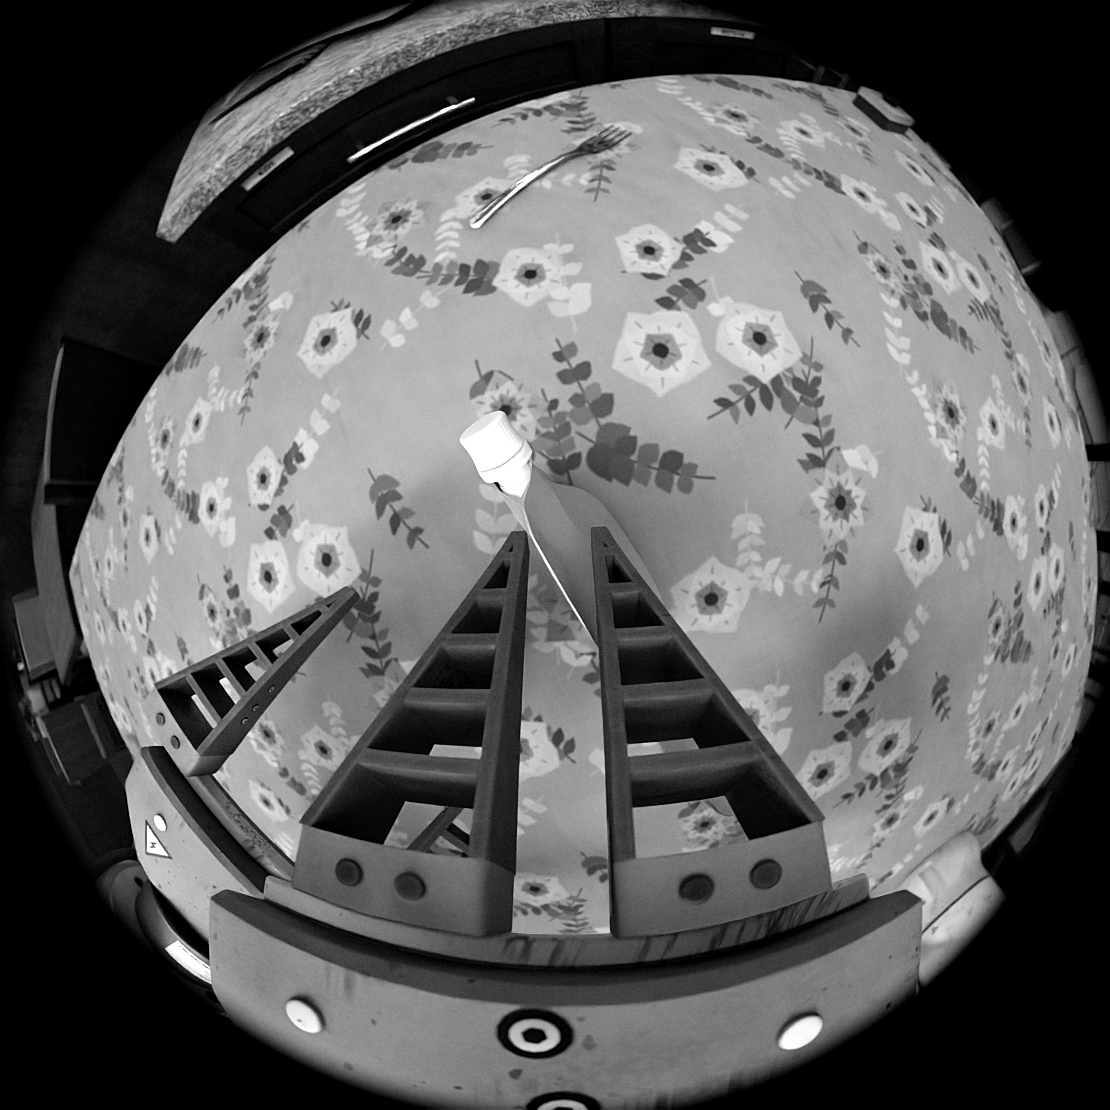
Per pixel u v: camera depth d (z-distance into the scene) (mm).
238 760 374
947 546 252
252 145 171
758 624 283
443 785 61
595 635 101
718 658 289
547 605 300
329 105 178
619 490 285
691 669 72
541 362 281
